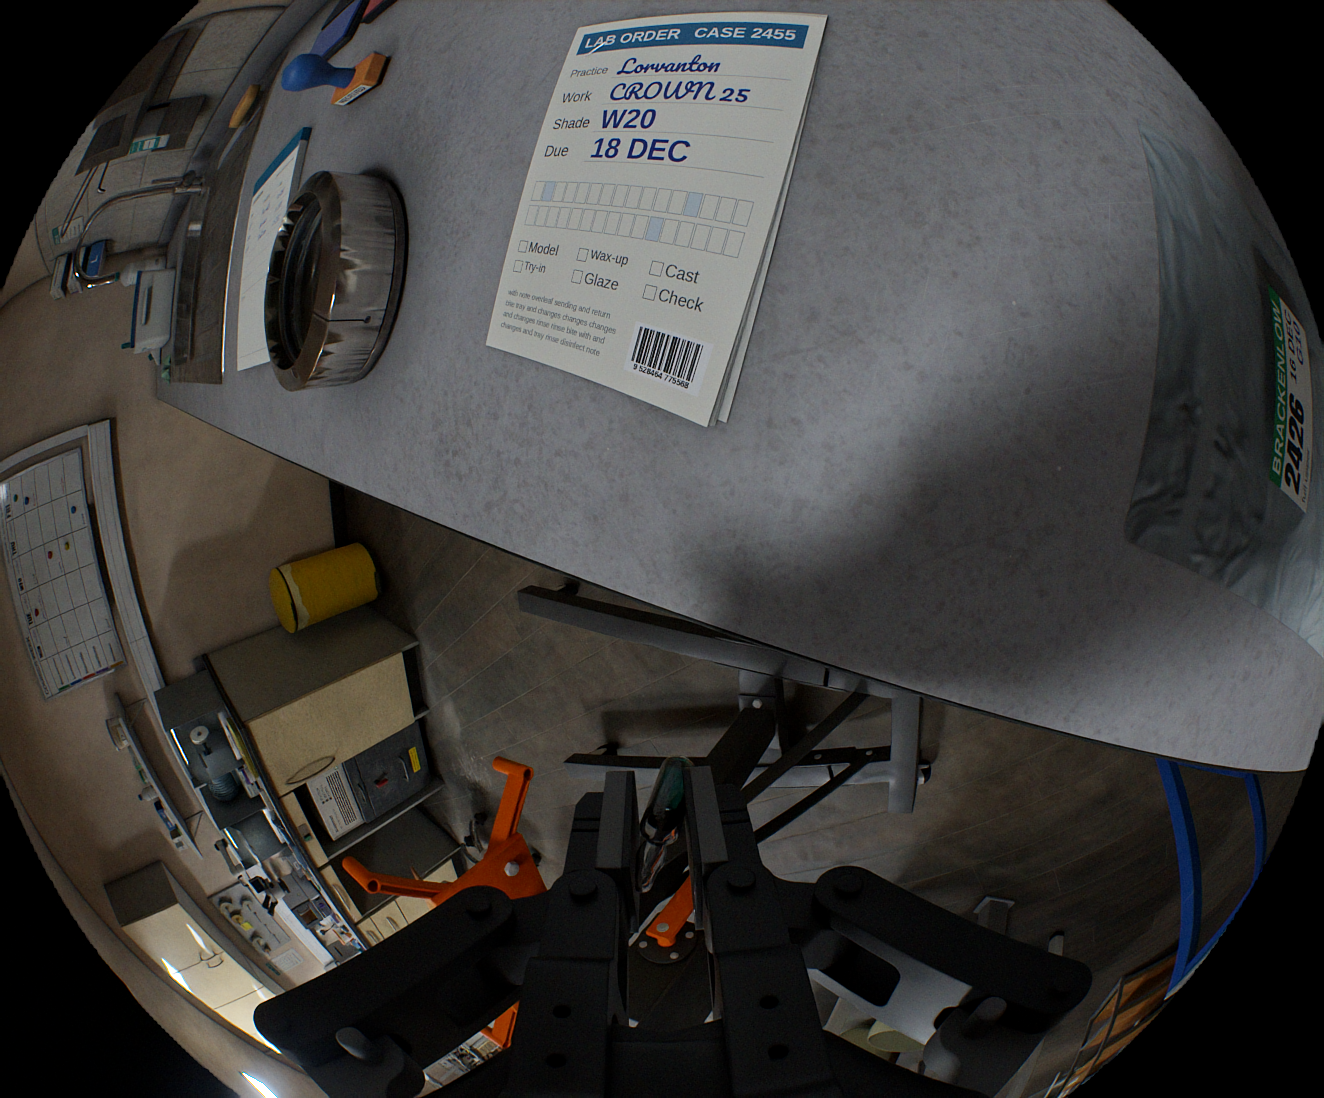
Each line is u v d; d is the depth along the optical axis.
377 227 0.196
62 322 0.657
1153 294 0.076
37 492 0.720
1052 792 0.852
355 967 0.050
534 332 0.183
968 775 0.971
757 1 0.104
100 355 0.909
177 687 1.352
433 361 0.221
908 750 0.897
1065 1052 0.665
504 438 0.206
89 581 1.024
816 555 0.150
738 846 0.092
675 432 0.165
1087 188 0.077
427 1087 3.133
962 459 0.121
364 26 0.210
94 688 1.030
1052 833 0.855
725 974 0.052
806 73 0.107
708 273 0.143
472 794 2.182
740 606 0.168
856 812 1.151
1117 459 0.096
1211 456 0.075
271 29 0.244
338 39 0.215
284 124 0.298
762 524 0.157
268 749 1.406
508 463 0.208
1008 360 0.108
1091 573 0.106
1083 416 0.099
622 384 0.168
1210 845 0.493
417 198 0.206
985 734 0.936
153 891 0.984
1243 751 0.066
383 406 0.252
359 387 0.263
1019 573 0.118
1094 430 0.098
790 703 1.185
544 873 2.061
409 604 2.002
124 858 0.960
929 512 0.129
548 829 1.906
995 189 0.094
